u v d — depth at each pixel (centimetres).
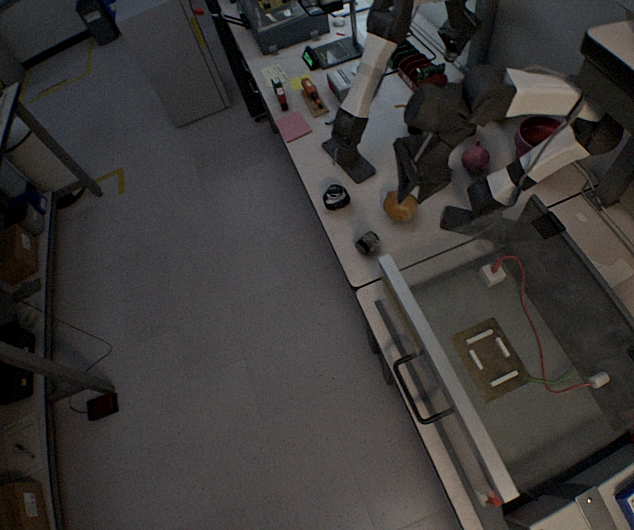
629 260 81.3
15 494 124.1
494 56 114.0
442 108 57.4
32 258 197.4
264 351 177.8
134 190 245.5
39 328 179.4
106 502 152.5
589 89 49.2
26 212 200.0
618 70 42.1
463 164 98.1
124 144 272.5
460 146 105.1
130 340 190.9
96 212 241.4
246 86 229.1
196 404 169.8
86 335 196.3
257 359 176.3
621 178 80.3
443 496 138.0
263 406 165.3
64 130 298.2
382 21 82.4
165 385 176.4
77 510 151.7
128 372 182.3
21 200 218.8
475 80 55.4
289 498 145.6
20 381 155.7
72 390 162.3
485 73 55.0
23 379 158.1
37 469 143.5
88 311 203.7
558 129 60.3
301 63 136.1
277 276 196.8
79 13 330.2
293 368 171.8
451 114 57.5
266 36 136.1
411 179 67.9
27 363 128.4
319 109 120.3
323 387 165.7
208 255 210.0
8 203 235.6
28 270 194.5
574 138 63.0
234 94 280.6
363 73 89.5
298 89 128.3
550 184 94.6
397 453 148.3
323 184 105.5
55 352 193.8
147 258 215.5
